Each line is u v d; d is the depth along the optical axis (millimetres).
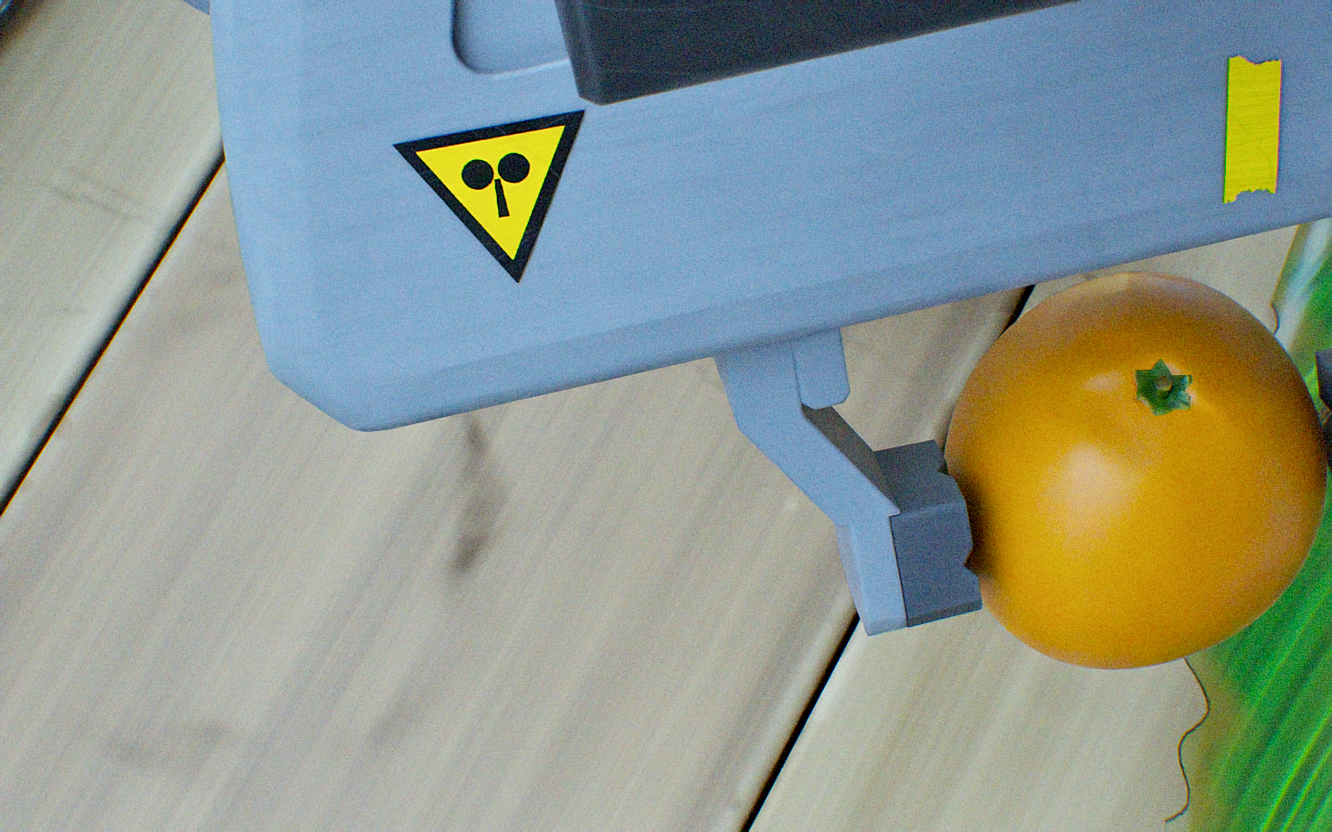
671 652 467
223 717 467
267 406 485
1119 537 312
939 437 479
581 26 201
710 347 292
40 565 477
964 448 328
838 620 468
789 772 460
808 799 458
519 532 476
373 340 285
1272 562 320
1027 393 320
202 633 472
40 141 505
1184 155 288
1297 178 291
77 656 472
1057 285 487
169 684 469
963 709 462
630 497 477
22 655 472
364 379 287
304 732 465
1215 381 314
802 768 460
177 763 465
